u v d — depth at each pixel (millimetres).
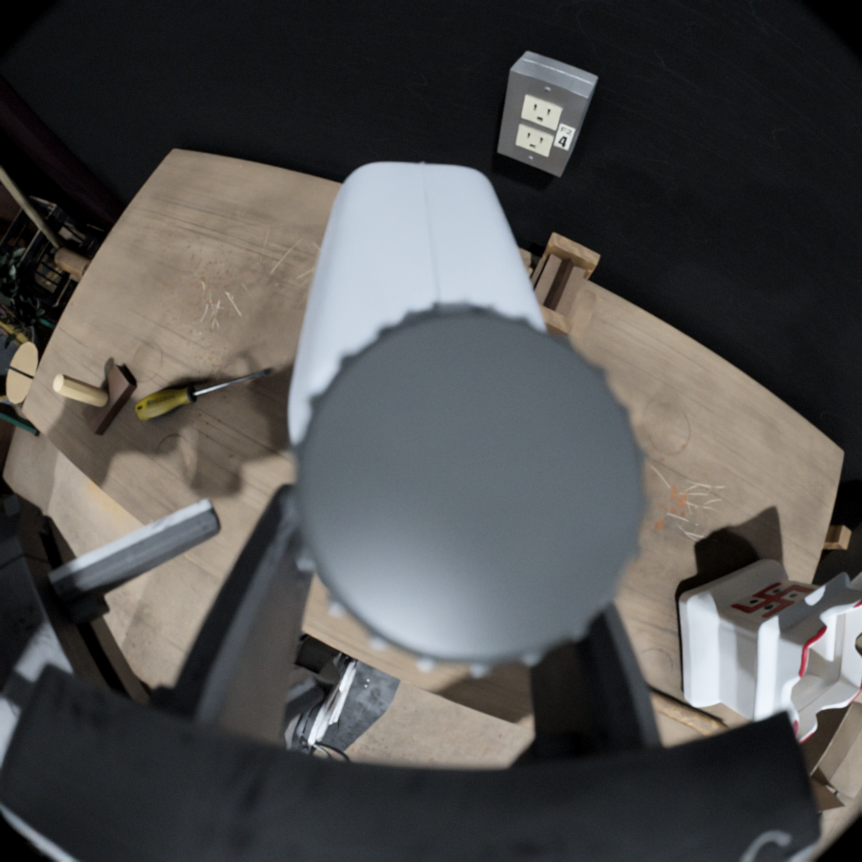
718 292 462
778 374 523
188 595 1332
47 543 107
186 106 519
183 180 617
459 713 1260
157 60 396
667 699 463
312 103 459
